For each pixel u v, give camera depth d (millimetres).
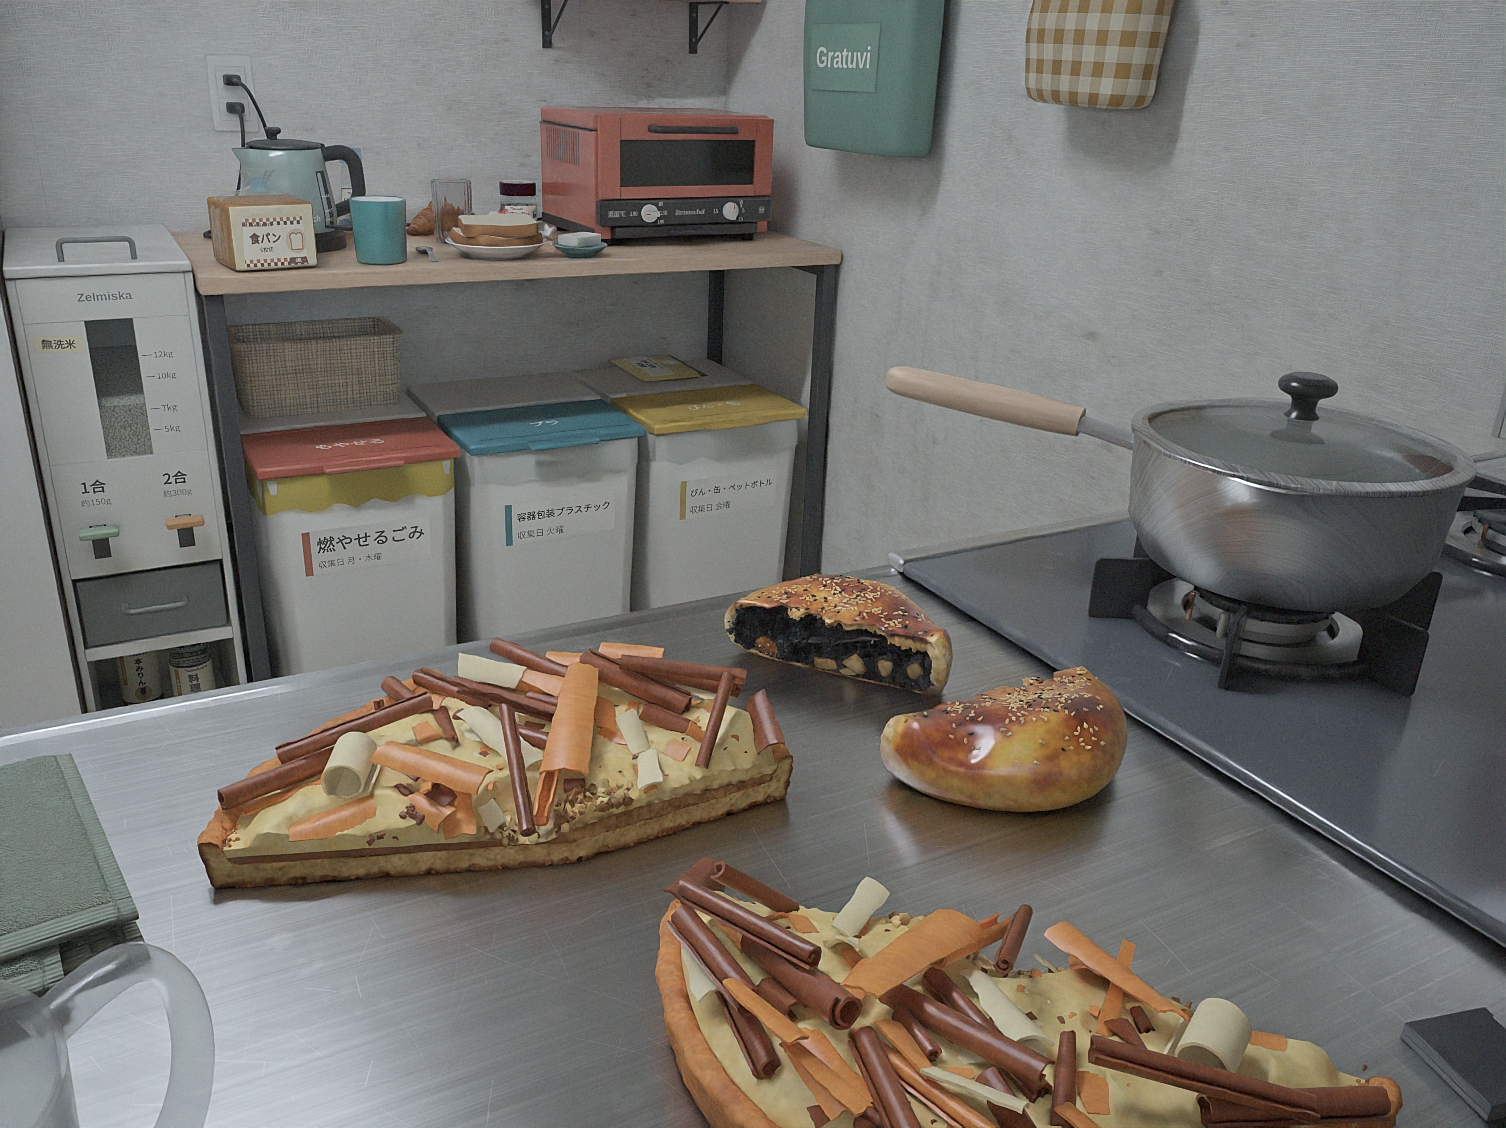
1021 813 575
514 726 536
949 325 1958
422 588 2053
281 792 525
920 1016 396
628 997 454
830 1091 361
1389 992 472
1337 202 1336
